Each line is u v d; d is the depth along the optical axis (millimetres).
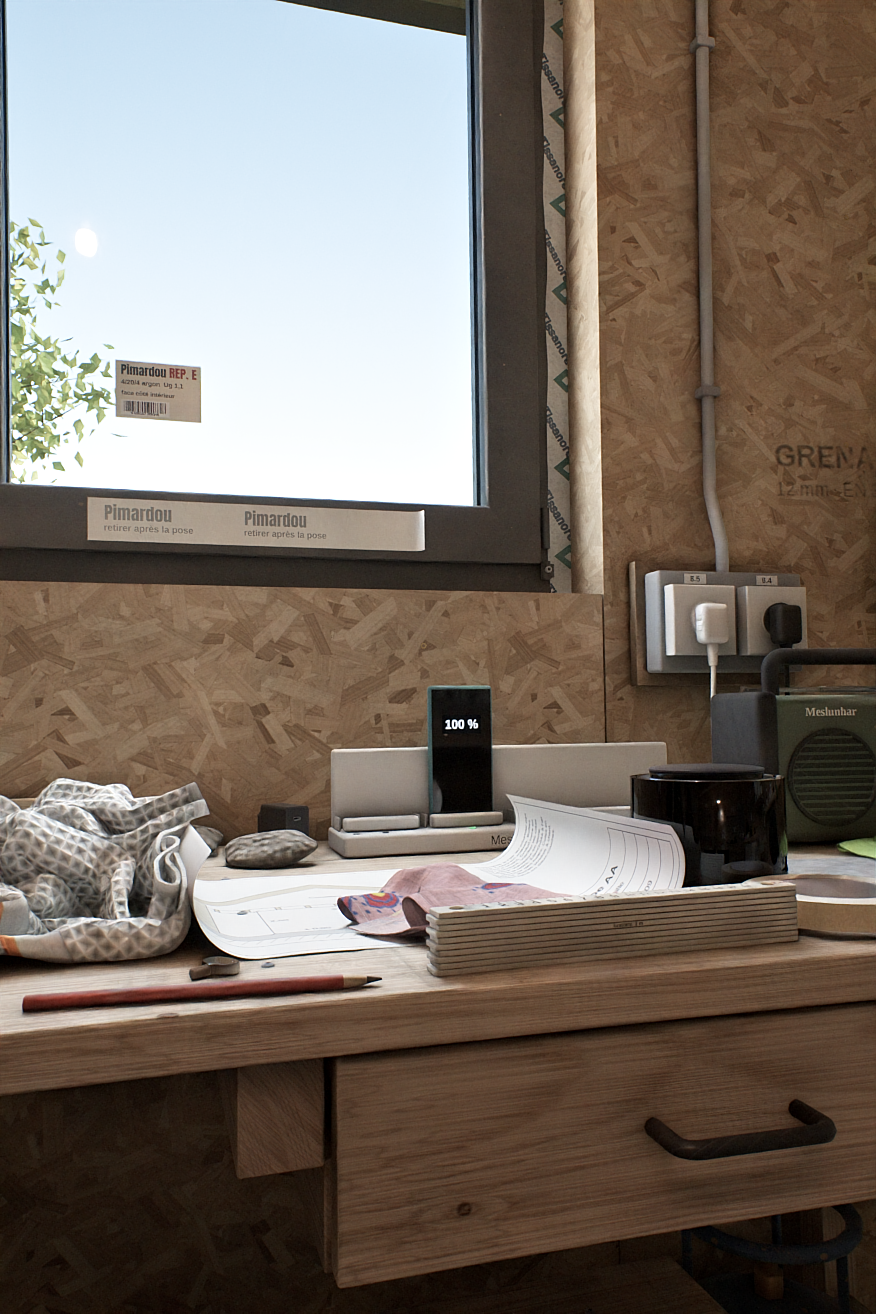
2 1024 481
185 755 1125
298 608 1168
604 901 585
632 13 1327
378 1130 520
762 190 1369
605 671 1272
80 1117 1078
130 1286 1085
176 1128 1104
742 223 1358
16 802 1055
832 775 1036
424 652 1208
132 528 1200
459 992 527
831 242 1396
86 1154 1078
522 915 568
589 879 793
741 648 1259
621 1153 556
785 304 1371
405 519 1294
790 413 1365
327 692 1173
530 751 1128
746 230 1360
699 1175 568
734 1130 576
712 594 1235
